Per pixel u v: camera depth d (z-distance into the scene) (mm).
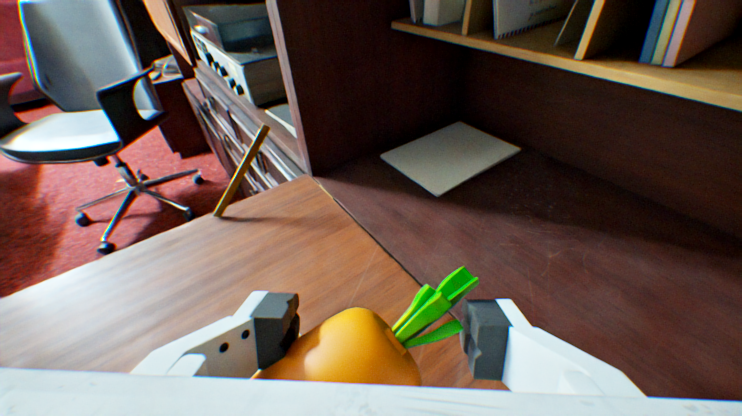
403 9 484
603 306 337
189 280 395
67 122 1353
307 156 529
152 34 1953
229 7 1089
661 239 402
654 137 425
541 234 420
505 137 618
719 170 386
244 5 1111
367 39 475
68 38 1359
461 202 478
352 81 499
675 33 259
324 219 466
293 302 99
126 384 54
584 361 70
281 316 89
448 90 639
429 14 441
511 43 355
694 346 301
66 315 366
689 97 246
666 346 302
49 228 1654
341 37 450
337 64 469
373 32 475
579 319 328
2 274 1428
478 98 634
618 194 472
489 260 392
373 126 573
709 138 382
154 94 1406
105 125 1297
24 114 2905
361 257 407
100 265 422
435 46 559
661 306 333
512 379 86
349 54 471
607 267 374
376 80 524
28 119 2808
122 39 1317
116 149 1235
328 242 431
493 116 623
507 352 86
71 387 53
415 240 424
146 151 2234
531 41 357
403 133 629
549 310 337
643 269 369
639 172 457
